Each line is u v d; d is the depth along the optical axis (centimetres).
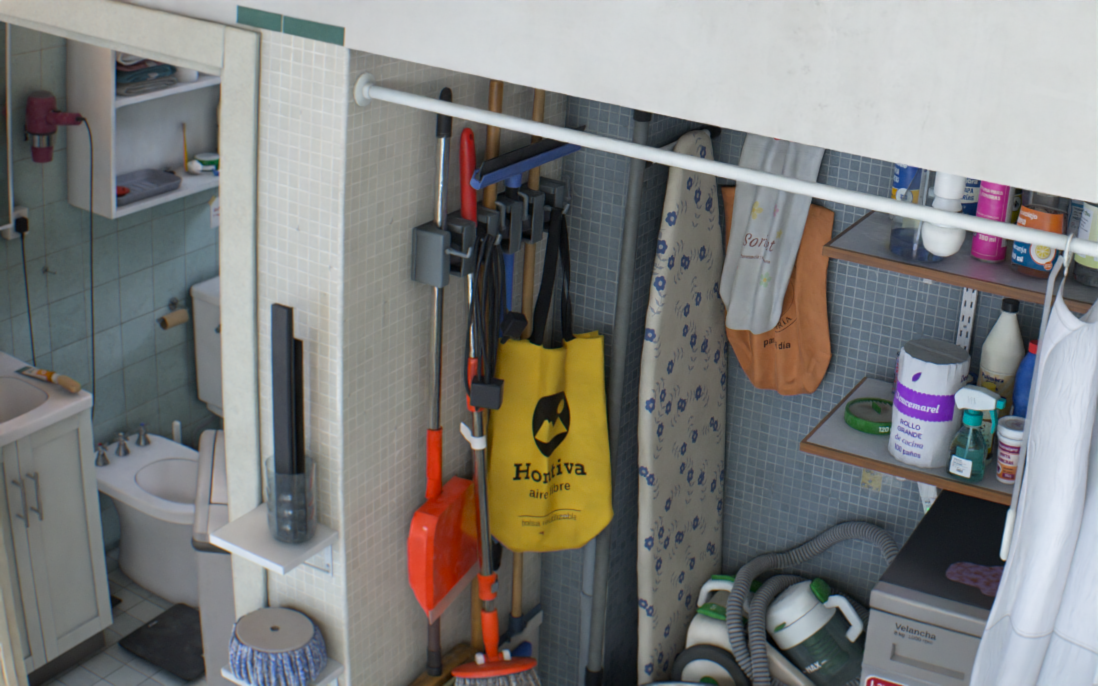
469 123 245.7
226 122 218.4
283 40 213.9
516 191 257.2
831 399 307.0
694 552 304.5
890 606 238.8
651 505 281.9
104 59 375.4
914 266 255.0
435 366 241.2
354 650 233.7
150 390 434.5
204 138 442.3
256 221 221.5
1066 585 191.3
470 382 247.2
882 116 184.2
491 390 242.5
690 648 290.7
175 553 395.9
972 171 181.5
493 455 262.1
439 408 243.5
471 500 253.3
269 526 223.7
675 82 192.9
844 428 275.9
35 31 367.7
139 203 395.0
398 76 223.6
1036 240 183.9
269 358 225.4
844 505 310.1
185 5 219.9
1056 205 270.3
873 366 302.6
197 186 417.7
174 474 416.7
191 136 436.2
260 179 219.8
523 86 260.8
